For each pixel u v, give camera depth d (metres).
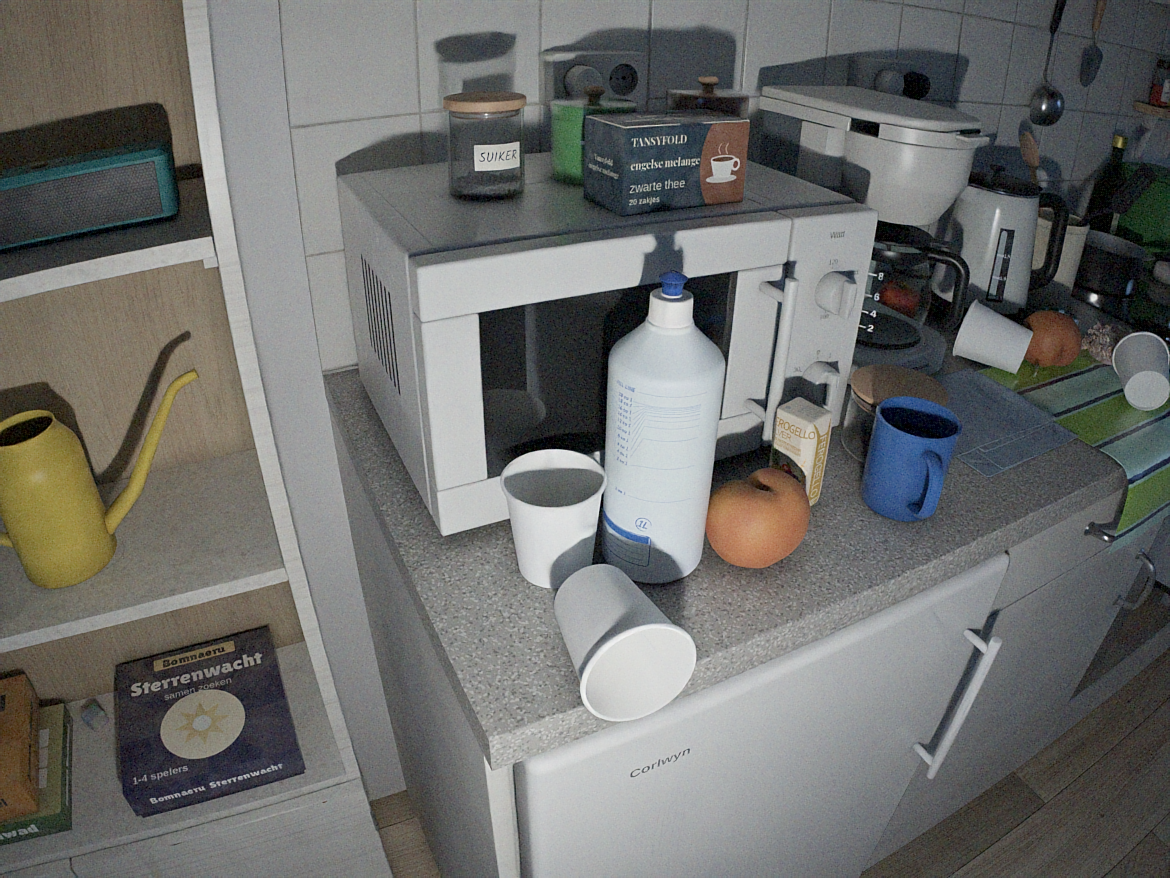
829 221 0.697
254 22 0.735
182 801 0.869
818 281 0.727
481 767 0.575
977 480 0.786
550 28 0.874
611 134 0.636
